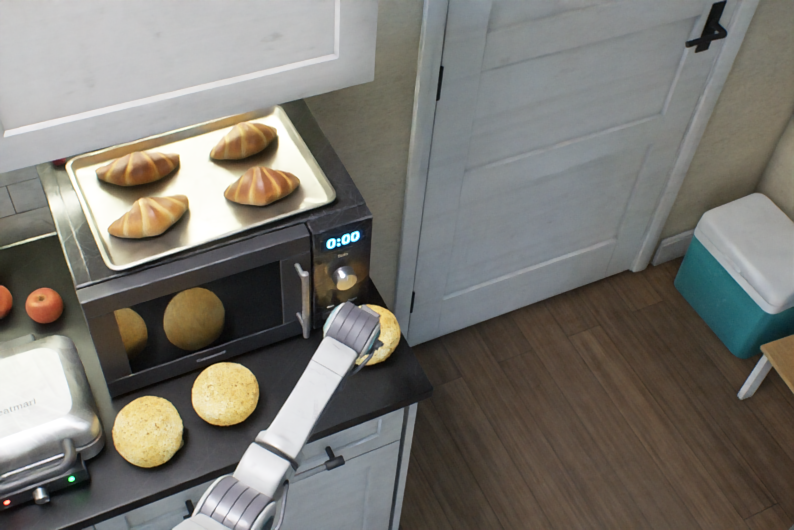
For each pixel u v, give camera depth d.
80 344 1.713
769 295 2.703
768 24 2.452
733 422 2.788
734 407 2.822
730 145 2.825
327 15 1.346
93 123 1.295
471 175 2.365
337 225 1.560
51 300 1.706
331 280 1.663
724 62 2.467
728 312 2.896
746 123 2.772
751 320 2.810
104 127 1.308
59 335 1.722
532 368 2.860
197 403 1.588
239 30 1.297
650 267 3.157
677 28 2.320
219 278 1.522
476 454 2.657
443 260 2.594
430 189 2.332
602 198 2.754
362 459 1.847
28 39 1.167
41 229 1.853
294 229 1.546
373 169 2.177
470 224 2.549
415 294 2.659
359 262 1.660
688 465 2.684
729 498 2.626
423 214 2.396
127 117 1.313
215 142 1.659
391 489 2.021
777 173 2.987
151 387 1.666
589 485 2.621
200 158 1.631
